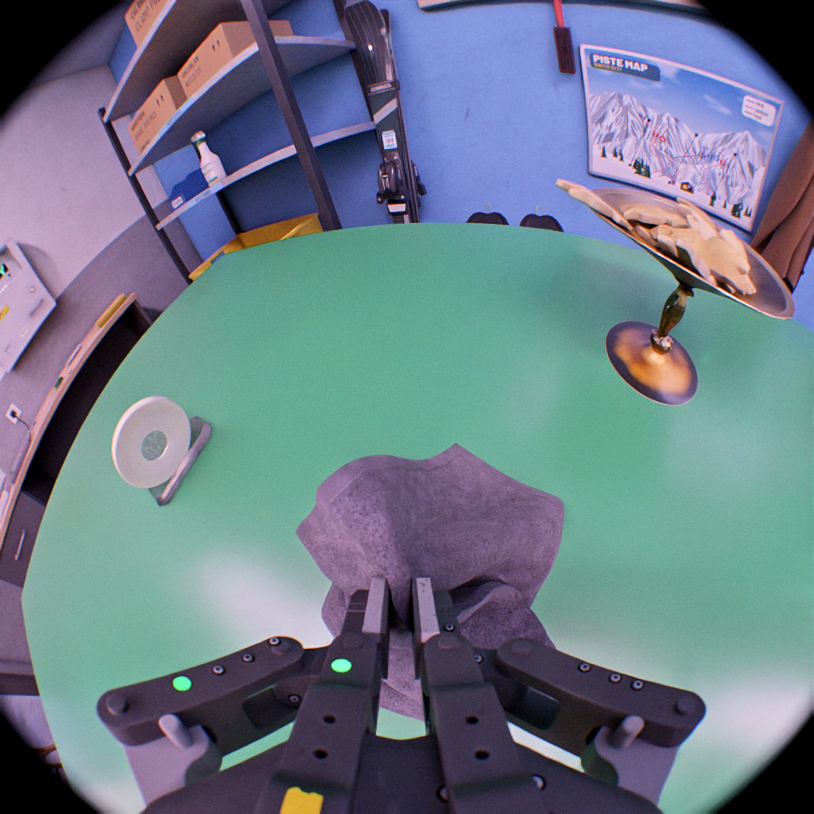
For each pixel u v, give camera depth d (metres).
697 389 0.212
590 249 0.375
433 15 0.286
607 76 0.286
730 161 0.252
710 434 0.184
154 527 0.250
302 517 0.231
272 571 0.208
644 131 0.372
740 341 0.223
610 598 0.148
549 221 0.674
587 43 0.227
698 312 0.265
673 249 0.106
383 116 0.581
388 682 0.122
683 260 0.104
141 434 0.215
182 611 0.191
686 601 0.122
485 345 0.296
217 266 0.697
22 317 0.497
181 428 0.265
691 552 0.142
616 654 0.123
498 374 0.272
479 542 0.139
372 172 0.886
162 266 1.362
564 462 0.213
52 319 0.743
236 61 0.258
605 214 0.147
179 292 1.553
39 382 0.736
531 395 0.252
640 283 0.313
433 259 0.415
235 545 0.226
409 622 0.099
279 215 1.176
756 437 0.161
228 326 0.444
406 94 0.579
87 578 0.216
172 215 0.773
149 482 0.236
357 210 1.055
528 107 0.502
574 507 0.192
